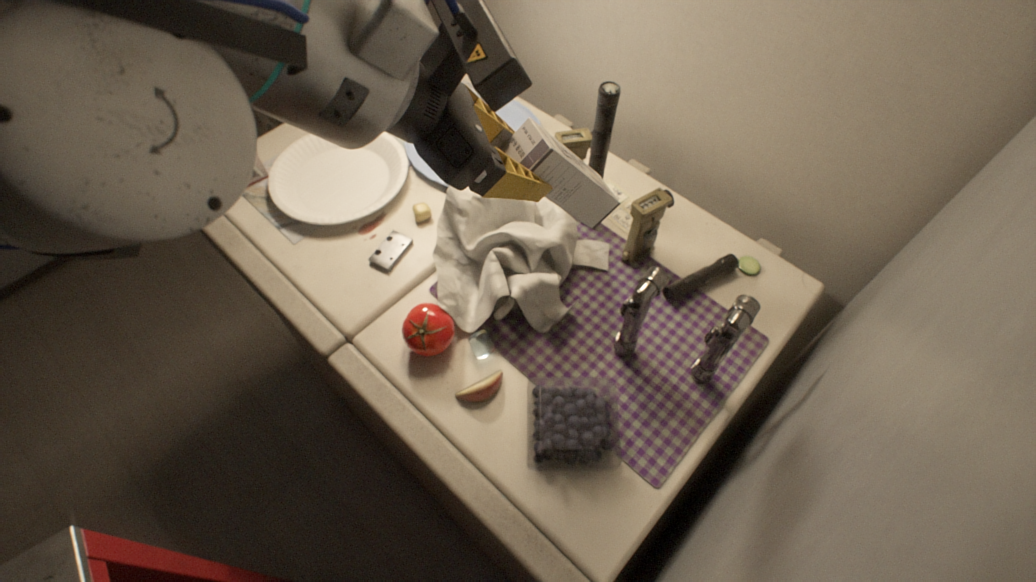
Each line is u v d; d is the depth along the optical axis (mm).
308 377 1728
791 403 654
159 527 1479
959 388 245
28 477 1548
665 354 727
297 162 907
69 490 1529
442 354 725
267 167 912
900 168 700
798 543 293
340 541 1466
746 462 651
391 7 269
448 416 678
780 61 723
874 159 717
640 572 829
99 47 204
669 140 946
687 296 779
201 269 1955
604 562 589
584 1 886
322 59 280
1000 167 507
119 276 1934
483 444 659
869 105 679
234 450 1597
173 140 224
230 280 1930
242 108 247
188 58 228
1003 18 539
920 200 708
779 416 669
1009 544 146
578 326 749
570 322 753
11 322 1826
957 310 325
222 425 1638
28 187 193
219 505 1512
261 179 893
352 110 309
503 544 601
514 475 640
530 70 1085
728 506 555
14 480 1543
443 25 344
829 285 898
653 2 799
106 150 207
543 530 610
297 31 266
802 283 797
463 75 357
